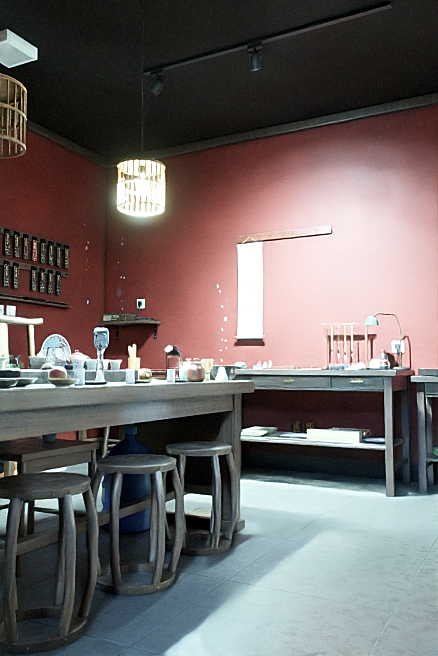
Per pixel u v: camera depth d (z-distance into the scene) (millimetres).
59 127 4920
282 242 4806
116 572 2063
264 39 3576
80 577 2252
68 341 5154
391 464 3705
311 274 4675
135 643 1715
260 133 4912
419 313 4280
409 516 3216
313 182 4718
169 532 2645
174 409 2461
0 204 4541
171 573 2207
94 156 5472
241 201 5003
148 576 2263
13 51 3638
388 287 4393
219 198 5103
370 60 3849
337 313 4558
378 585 2183
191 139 5154
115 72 4011
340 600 2039
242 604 1998
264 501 3554
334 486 4027
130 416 2192
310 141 4753
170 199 5335
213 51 3736
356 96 4346
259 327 4807
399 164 4416
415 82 4141
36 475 1900
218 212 5098
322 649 1684
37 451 2346
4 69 3988
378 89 4240
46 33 3561
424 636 1773
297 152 4798
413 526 3011
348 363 4493
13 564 1644
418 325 4278
